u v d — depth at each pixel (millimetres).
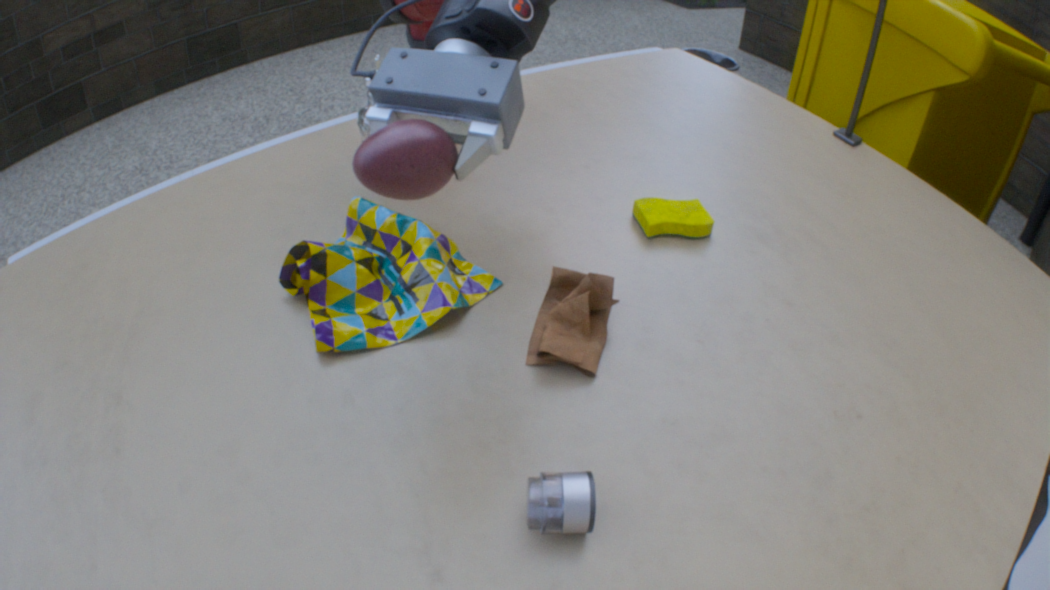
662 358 637
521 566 455
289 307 679
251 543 449
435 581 441
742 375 619
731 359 637
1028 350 645
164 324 646
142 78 3467
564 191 886
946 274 780
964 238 872
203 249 762
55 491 445
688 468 530
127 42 3211
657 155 991
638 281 734
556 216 834
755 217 860
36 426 501
